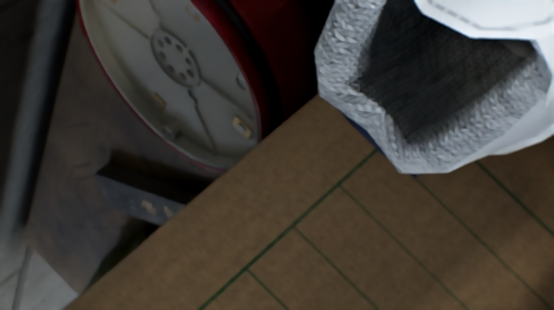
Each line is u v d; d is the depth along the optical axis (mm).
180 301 448
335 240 471
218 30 522
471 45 456
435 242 479
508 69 451
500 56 454
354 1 392
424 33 452
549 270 486
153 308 445
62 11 720
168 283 450
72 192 853
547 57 340
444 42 453
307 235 469
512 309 475
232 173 473
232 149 582
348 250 470
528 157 504
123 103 738
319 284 462
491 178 496
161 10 555
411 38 447
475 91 445
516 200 495
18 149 830
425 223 482
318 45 403
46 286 1143
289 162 480
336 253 469
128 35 586
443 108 432
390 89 420
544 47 335
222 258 458
